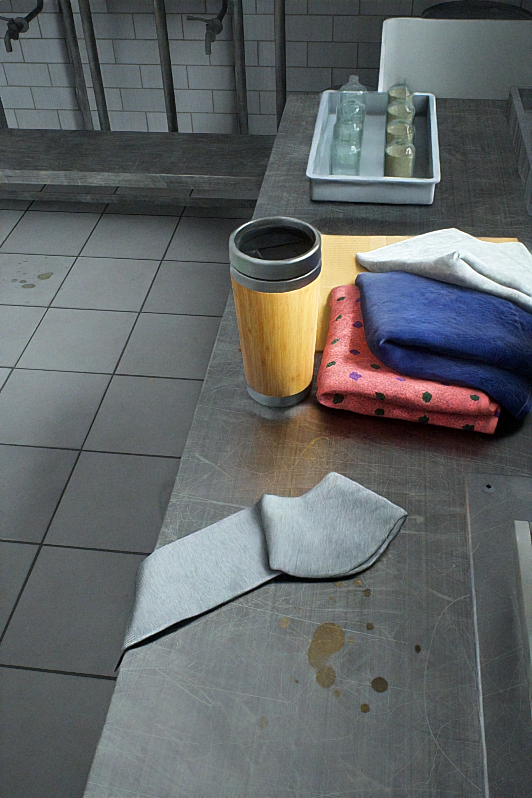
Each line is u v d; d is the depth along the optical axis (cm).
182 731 53.9
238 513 67.7
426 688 55.7
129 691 56.2
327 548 64.3
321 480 69.0
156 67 321.4
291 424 76.1
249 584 62.2
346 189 106.8
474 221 103.6
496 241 99.0
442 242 98.5
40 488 190.5
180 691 56.1
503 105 131.7
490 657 56.0
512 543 63.0
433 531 66.0
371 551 63.9
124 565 173.1
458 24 179.3
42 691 151.6
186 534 66.5
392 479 70.5
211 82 322.7
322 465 72.0
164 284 254.5
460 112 130.0
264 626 59.8
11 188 307.6
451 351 74.0
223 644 58.7
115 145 264.0
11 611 165.2
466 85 187.6
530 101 125.5
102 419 208.0
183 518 67.8
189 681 56.6
